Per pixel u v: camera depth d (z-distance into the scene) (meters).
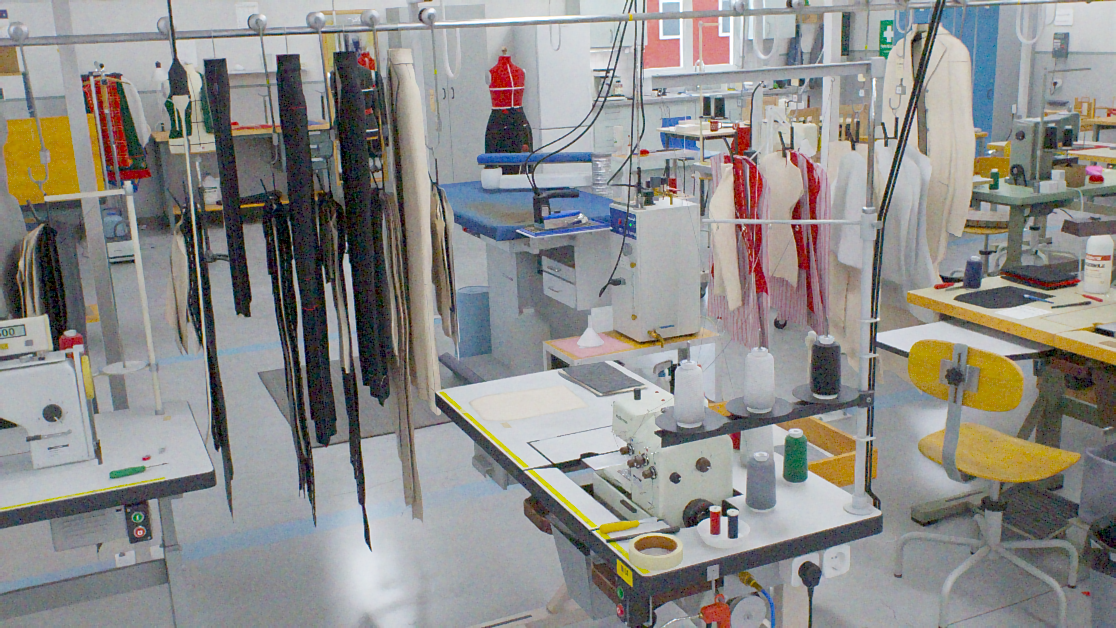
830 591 3.420
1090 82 10.378
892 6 4.086
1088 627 3.165
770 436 2.394
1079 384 4.818
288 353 3.287
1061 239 8.347
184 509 4.207
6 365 2.518
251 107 10.735
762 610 2.368
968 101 3.972
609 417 2.760
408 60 3.296
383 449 4.727
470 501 4.174
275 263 3.232
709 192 8.144
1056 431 4.009
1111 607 2.810
